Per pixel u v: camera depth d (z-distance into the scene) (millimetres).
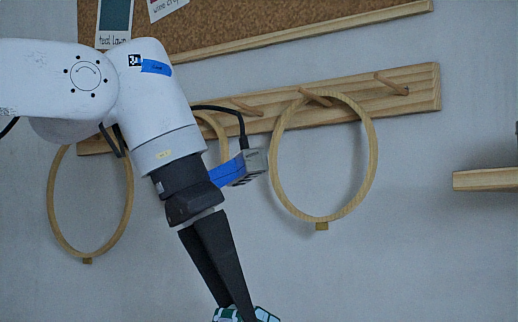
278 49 1363
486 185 921
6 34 1806
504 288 1122
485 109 1146
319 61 1314
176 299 1483
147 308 1526
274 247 1356
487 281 1137
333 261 1287
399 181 1222
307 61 1327
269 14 1362
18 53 862
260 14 1373
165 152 944
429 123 1196
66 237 1668
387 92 1215
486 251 1139
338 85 1266
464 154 1162
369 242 1250
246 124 1372
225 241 933
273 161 1303
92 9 1624
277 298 1349
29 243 1738
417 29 1212
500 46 1136
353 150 1271
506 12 1132
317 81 1290
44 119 924
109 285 1589
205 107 1012
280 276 1347
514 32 1124
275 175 1299
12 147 1782
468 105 1161
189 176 954
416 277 1201
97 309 1607
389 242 1229
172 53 1491
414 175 1208
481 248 1143
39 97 861
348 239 1272
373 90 1229
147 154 950
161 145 945
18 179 1767
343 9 1276
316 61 1317
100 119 908
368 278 1249
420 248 1199
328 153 1298
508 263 1120
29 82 858
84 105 877
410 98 1192
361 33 1269
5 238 1788
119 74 952
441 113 1185
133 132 954
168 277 1497
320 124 1287
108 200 1597
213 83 1446
